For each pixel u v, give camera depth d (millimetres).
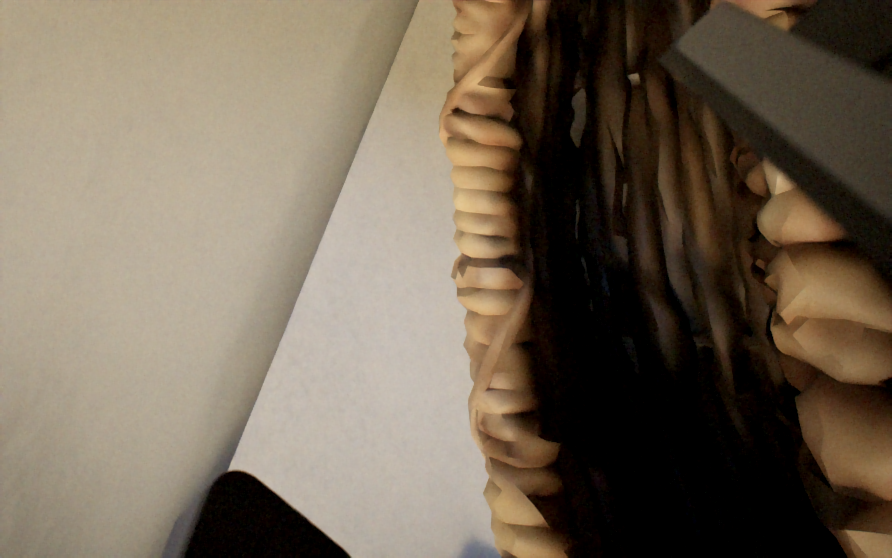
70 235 239
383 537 311
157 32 239
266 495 77
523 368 190
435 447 306
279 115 319
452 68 332
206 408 359
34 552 285
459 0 209
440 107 331
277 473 341
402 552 306
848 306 124
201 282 315
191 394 342
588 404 229
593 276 271
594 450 218
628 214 267
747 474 234
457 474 300
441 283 317
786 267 131
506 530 178
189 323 319
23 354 241
